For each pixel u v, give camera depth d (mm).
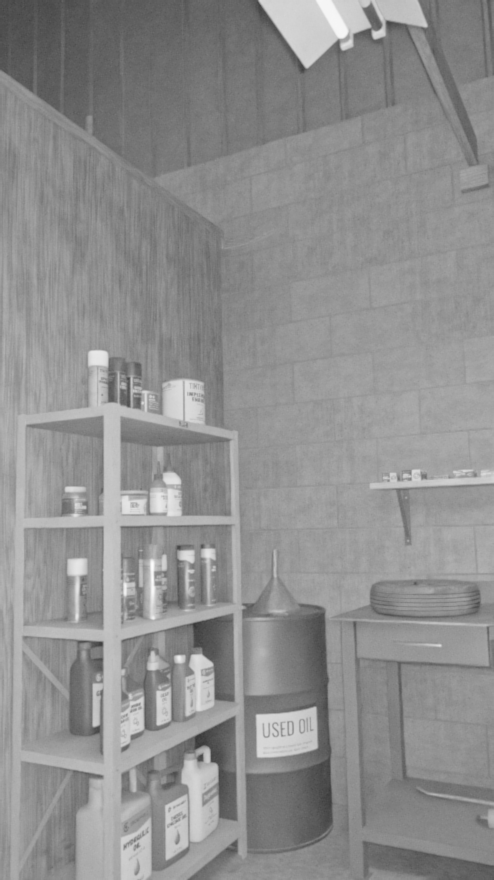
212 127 3854
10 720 2244
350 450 3294
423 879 2478
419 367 3180
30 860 2273
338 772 3175
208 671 2692
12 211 2421
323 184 3491
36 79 4528
